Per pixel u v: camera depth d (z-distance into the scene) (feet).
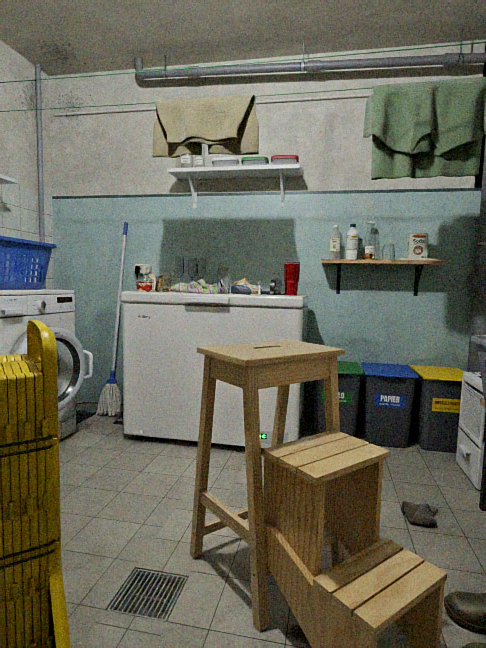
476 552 4.657
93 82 9.395
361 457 3.415
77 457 6.914
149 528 4.960
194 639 3.424
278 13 7.195
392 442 7.674
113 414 9.037
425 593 3.015
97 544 4.633
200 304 7.163
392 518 5.306
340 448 3.596
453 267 8.269
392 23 7.389
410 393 7.485
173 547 4.613
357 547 3.748
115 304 9.799
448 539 4.888
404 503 5.397
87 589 3.951
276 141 8.720
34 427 2.859
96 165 9.568
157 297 7.264
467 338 8.341
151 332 7.363
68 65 9.098
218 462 6.855
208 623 3.589
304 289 8.892
